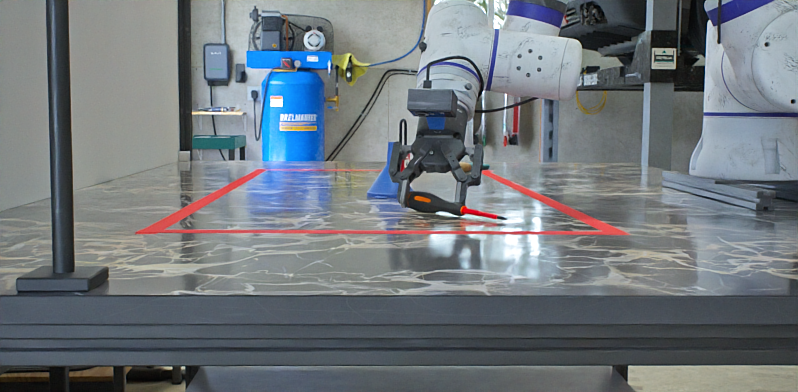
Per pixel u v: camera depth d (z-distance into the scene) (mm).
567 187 1816
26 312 750
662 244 1056
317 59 7340
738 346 791
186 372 2639
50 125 769
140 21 2141
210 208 1392
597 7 5488
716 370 3495
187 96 2585
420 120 1402
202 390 2450
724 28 1432
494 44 1435
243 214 1318
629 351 780
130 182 1853
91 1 1761
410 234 1123
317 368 2665
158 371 3302
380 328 771
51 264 891
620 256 967
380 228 1177
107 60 1871
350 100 7872
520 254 975
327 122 7881
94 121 1784
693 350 782
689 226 1222
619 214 1355
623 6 5299
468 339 783
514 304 762
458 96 1394
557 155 7584
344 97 7868
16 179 1389
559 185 1862
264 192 1659
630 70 5124
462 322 762
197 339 775
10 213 1307
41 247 997
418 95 1320
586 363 779
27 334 761
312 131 7348
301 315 757
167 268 874
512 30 1580
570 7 5858
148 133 2225
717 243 1067
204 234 1109
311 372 2624
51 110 767
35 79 1466
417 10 7826
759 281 832
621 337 778
